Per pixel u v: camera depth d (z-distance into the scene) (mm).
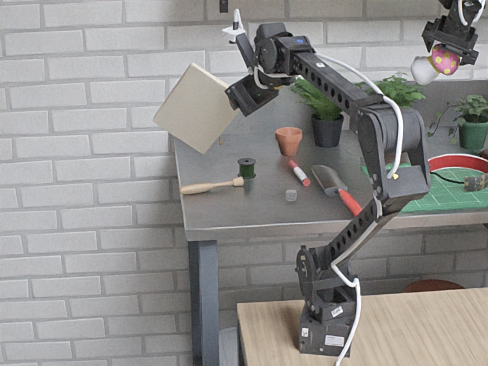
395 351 1573
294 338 1623
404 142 1243
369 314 1703
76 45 2288
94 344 2636
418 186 1249
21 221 2458
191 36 2317
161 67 2338
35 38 2267
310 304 1558
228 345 2444
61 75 2314
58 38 2275
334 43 2370
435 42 2405
